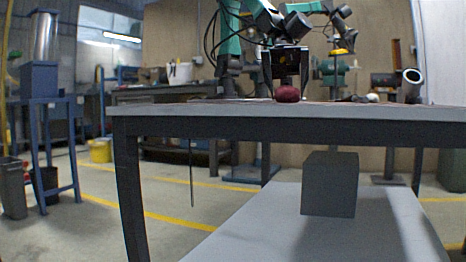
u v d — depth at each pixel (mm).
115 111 611
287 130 473
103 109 3533
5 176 1325
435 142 374
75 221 1534
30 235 1237
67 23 4607
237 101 864
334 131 442
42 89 1650
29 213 1532
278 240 956
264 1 807
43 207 1555
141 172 2859
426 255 699
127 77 3463
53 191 1654
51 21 1676
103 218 1634
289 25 722
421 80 698
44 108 1947
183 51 3398
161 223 1629
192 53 3351
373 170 2662
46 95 1687
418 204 1136
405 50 2411
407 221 979
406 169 2515
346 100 924
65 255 1119
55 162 3163
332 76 2449
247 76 3108
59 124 4701
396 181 2217
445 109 355
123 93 3065
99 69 5563
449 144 363
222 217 1745
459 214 1373
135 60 6673
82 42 5084
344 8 1241
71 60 4863
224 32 932
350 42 1262
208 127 531
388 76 2211
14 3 3412
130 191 634
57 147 4330
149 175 2739
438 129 371
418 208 1089
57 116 4085
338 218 1107
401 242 822
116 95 3114
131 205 636
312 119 455
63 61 4679
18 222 1361
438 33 1000
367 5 2511
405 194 1298
